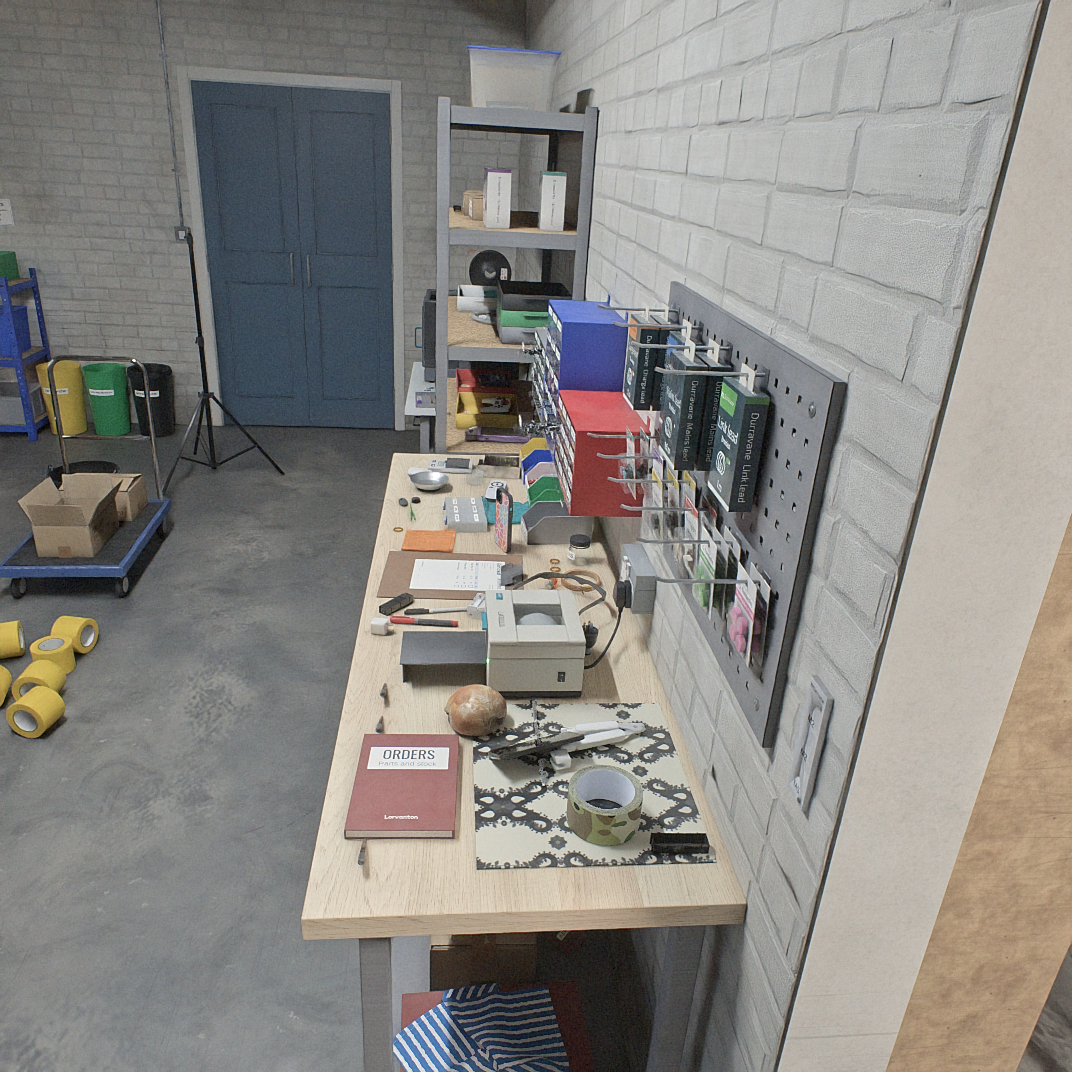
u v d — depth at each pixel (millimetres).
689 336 1313
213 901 2184
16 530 4098
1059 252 663
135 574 3761
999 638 809
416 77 5009
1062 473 743
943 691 829
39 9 4707
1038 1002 1282
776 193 1070
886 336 792
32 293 5296
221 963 2023
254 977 1994
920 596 782
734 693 1156
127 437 3958
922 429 727
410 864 1164
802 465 943
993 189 640
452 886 1134
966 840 1129
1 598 3508
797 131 1001
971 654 814
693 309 1377
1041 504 754
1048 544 772
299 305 5474
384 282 5465
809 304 965
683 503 1401
